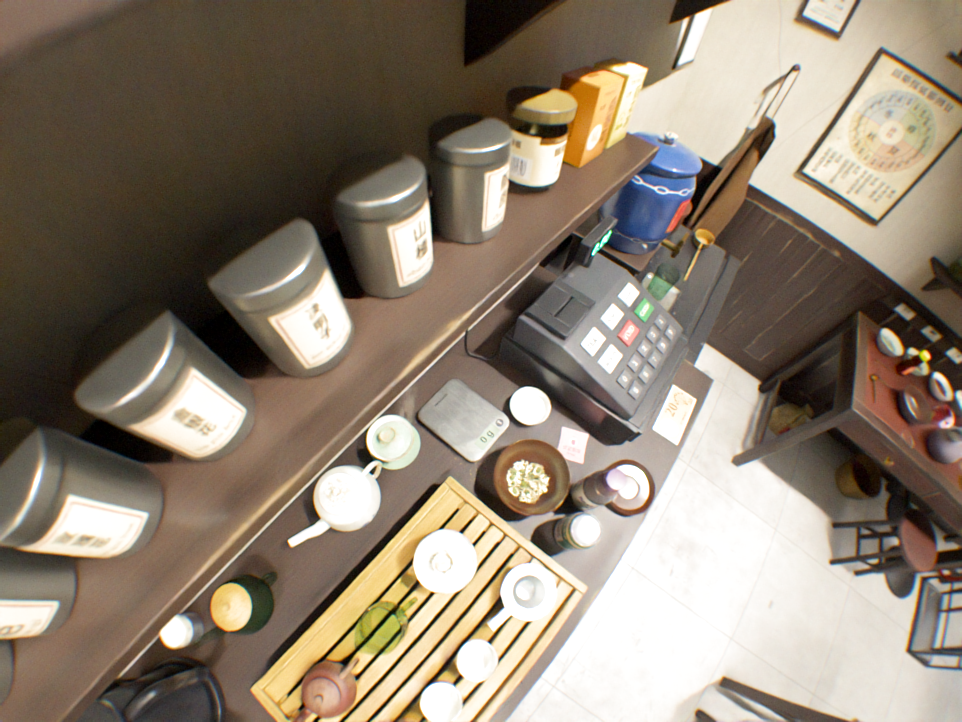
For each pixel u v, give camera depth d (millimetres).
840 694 1040
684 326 963
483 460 733
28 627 146
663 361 732
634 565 1404
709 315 996
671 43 824
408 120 383
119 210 206
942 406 916
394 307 348
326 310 261
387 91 335
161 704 357
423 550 529
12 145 124
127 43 146
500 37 329
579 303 704
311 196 350
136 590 203
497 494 699
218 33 186
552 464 705
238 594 490
